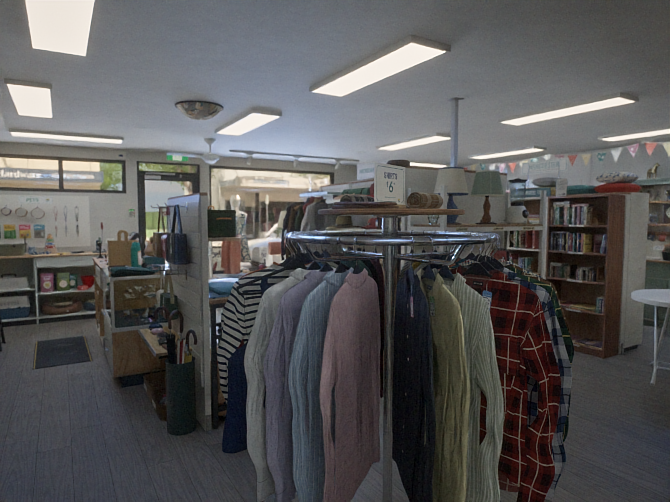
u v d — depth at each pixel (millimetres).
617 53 2778
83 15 2182
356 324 1385
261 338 1349
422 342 1210
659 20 2304
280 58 2893
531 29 2433
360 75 3129
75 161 6519
